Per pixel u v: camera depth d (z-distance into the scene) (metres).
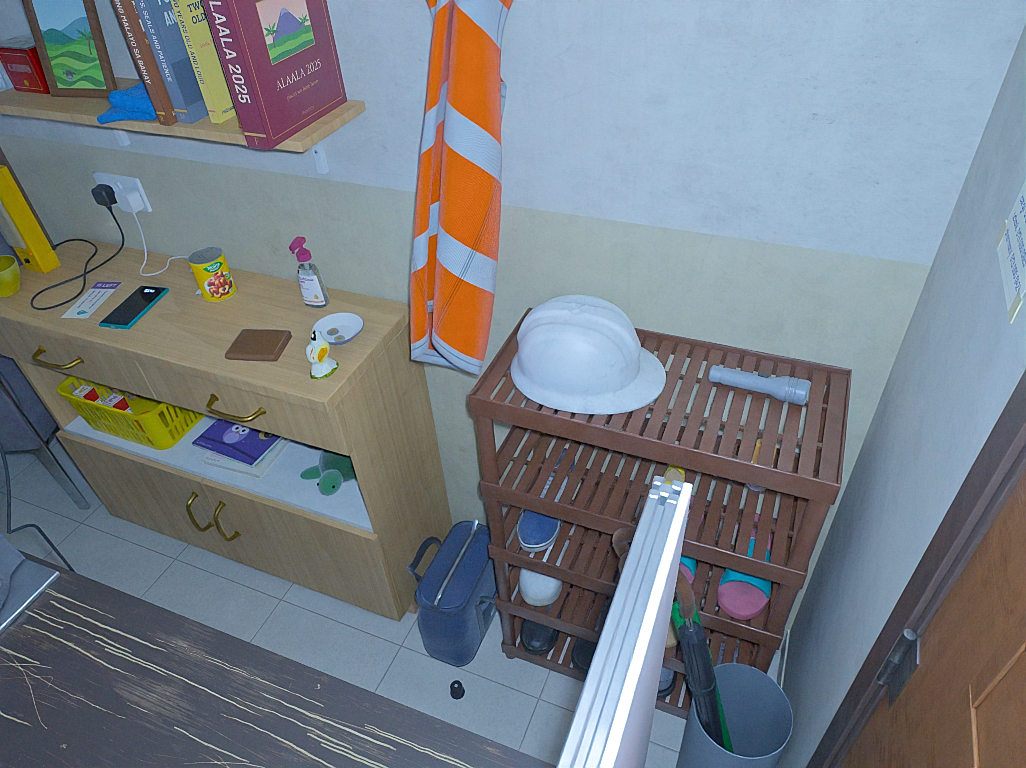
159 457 1.882
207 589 2.071
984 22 0.875
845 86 0.978
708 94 1.055
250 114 1.108
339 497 1.741
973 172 0.952
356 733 0.933
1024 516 0.530
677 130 1.107
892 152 1.008
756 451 1.305
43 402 1.933
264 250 1.659
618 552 1.167
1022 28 0.865
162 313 1.595
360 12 1.188
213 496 1.842
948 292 0.934
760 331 1.277
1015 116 0.808
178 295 1.649
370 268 1.561
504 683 1.808
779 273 1.192
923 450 0.870
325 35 1.201
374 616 1.974
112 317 1.576
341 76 1.264
